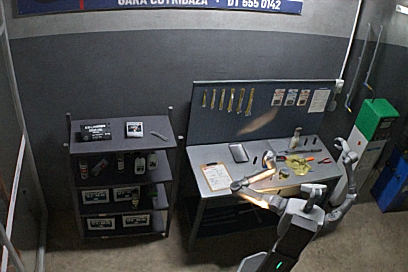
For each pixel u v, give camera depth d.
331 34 2.512
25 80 2.584
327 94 2.850
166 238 3.323
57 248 3.228
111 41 2.453
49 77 2.591
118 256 3.163
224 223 3.205
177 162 2.651
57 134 2.945
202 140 3.055
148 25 2.397
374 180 3.729
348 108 2.945
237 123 2.968
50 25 2.326
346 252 2.931
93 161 2.977
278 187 2.658
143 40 2.469
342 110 3.084
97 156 3.027
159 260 3.117
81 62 2.538
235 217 3.255
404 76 2.861
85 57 2.515
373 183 3.688
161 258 3.134
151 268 3.047
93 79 2.640
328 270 2.800
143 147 2.549
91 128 2.613
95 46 2.467
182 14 2.360
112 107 2.820
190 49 2.545
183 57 2.584
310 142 3.086
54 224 3.468
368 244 2.949
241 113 2.901
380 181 3.351
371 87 2.922
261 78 2.759
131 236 3.353
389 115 2.586
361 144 2.902
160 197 3.128
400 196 3.093
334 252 2.963
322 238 3.137
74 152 2.512
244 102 2.828
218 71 2.687
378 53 2.653
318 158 2.897
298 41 2.548
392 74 2.831
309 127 3.098
